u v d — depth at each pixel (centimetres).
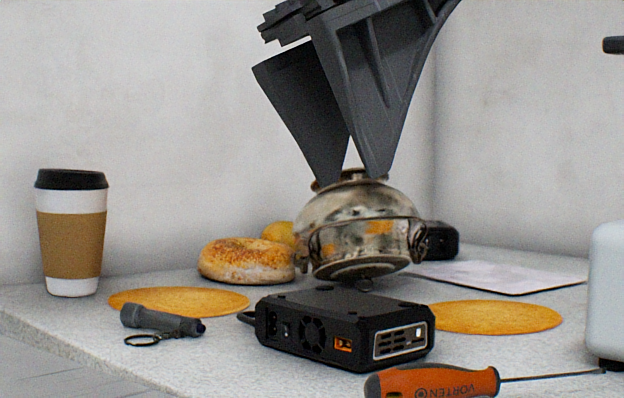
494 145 112.9
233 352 62.8
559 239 104.7
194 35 98.3
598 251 56.3
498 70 112.8
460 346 63.9
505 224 111.1
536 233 107.4
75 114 89.9
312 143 53.2
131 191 93.5
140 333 67.7
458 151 117.5
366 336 56.8
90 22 91.0
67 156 89.3
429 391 48.7
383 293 83.5
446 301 78.0
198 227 98.3
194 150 98.1
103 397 47.8
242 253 88.0
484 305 75.9
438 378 49.0
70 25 89.7
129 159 93.4
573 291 82.2
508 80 111.5
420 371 49.2
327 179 53.0
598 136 101.2
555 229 105.3
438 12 48.8
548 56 106.9
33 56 87.3
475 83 115.6
